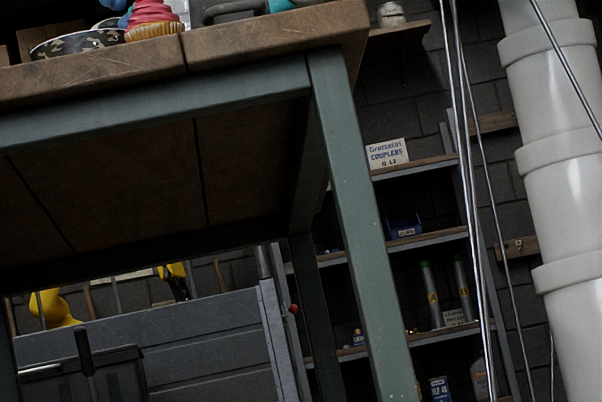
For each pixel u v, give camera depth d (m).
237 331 4.744
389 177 7.978
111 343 4.724
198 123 2.063
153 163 2.241
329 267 8.202
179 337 4.732
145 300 8.199
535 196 2.206
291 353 8.142
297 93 1.832
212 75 1.814
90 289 8.204
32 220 2.459
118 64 1.774
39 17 8.397
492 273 8.274
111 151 2.114
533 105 2.208
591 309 2.139
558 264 2.158
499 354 8.174
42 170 2.137
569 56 2.201
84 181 2.261
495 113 8.356
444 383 7.882
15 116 1.800
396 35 8.176
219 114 2.039
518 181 8.348
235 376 4.721
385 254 1.789
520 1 2.230
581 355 2.148
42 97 1.782
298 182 2.381
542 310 8.255
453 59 8.433
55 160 2.096
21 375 4.258
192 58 1.776
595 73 2.216
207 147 2.214
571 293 2.154
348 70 1.957
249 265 8.242
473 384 7.907
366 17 1.789
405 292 8.246
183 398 4.707
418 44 8.439
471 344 8.217
